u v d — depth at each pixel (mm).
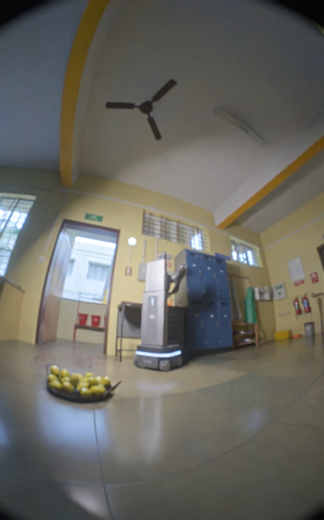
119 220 2987
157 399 705
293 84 801
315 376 568
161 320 1565
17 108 1159
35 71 664
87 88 1247
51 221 2434
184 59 954
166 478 165
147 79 1304
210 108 1722
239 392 705
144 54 883
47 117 1601
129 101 1659
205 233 3932
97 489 102
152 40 651
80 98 1278
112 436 336
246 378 937
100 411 501
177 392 813
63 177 2545
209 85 1331
